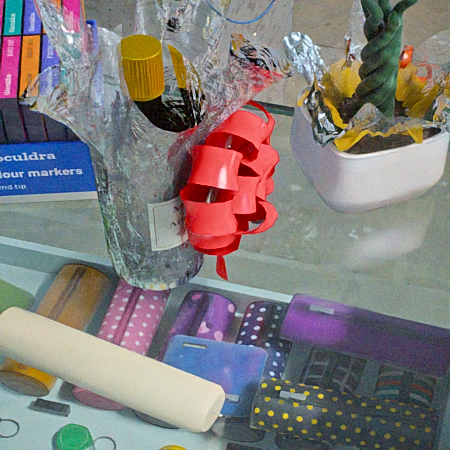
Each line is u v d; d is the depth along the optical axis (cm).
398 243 227.0
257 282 219.7
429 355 132.0
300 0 285.6
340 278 220.4
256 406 126.9
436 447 128.8
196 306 144.2
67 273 148.3
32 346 92.6
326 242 227.1
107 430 137.9
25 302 150.0
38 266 154.8
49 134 102.5
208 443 136.6
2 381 140.0
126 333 141.1
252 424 127.8
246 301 147.7
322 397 127.2
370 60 98.3
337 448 136.1
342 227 230.1
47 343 92.4
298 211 233.3
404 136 105.2
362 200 105.8
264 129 88.7
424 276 220.8
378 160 101.9
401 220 231.5
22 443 136.5
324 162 104.0
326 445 130.7
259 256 224.5
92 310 146.4
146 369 90.5
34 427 138.1
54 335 92.8
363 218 231.9
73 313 143.9
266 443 136.6
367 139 104.7
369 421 125.1
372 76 99.6
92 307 146.3
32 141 103.1
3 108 99.1
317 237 228.1
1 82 99.4
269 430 127.9
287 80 243.4
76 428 136.5
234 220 88.3
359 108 103.5
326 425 125.5
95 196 110.1
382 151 101.2
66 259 151.2
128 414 139.5
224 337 144.0
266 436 137.3
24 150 103.4
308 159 107.6
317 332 134.9
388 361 133.8
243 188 87.4
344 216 232.3
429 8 283.3
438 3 284.8
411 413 125.7
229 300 145.9
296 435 127.4
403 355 132.7
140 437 137.2
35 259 153.4
